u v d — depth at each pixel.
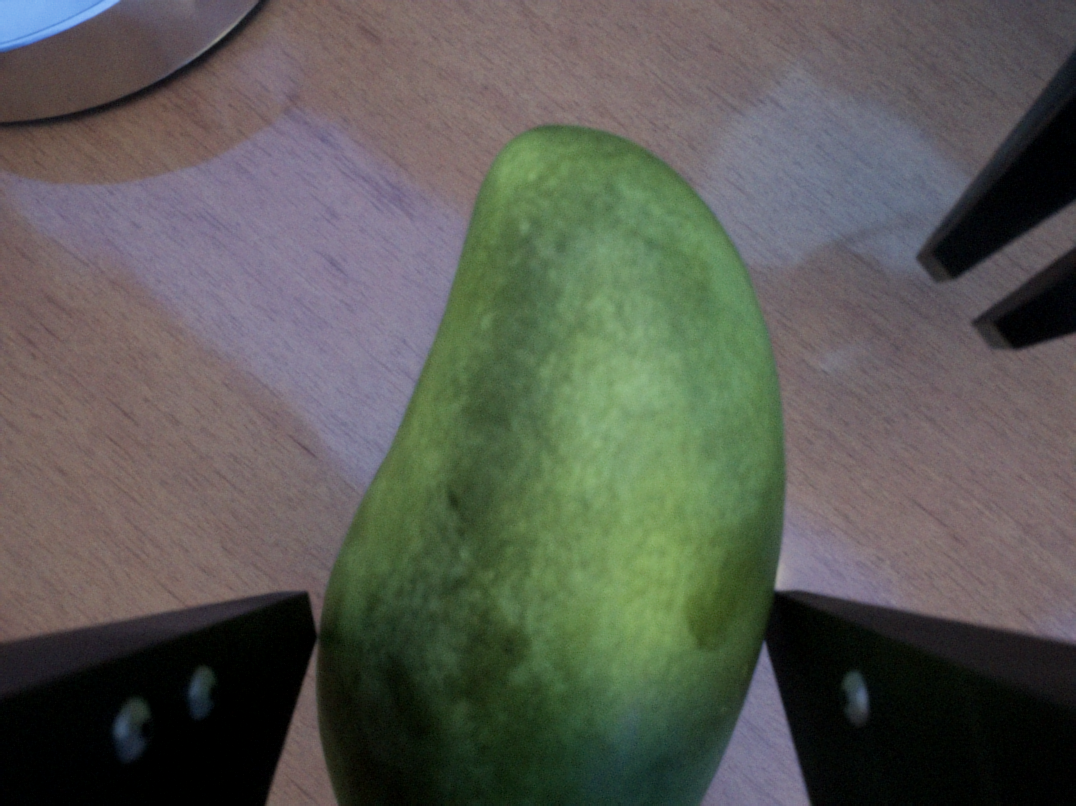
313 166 0.365
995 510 0.348
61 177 0.368
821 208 0.357
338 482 0.357
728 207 0.358
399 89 0.366
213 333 0.362
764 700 0.346
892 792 0.096
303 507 0.357
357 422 0.358
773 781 0.344
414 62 0.366
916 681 0.089
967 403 0.350
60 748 0.076
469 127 0.364
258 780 0.125
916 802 0.090
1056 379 0.350
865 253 0.355
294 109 0.367
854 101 0.359
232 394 0.361
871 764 0.102
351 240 0.363
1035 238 0.353
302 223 0.364
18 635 0.358
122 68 0.341
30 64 0.320
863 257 0.355
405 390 0.358
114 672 0.085
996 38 0.359
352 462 0.357
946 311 0.353
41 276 0.366
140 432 0.361
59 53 0.319
